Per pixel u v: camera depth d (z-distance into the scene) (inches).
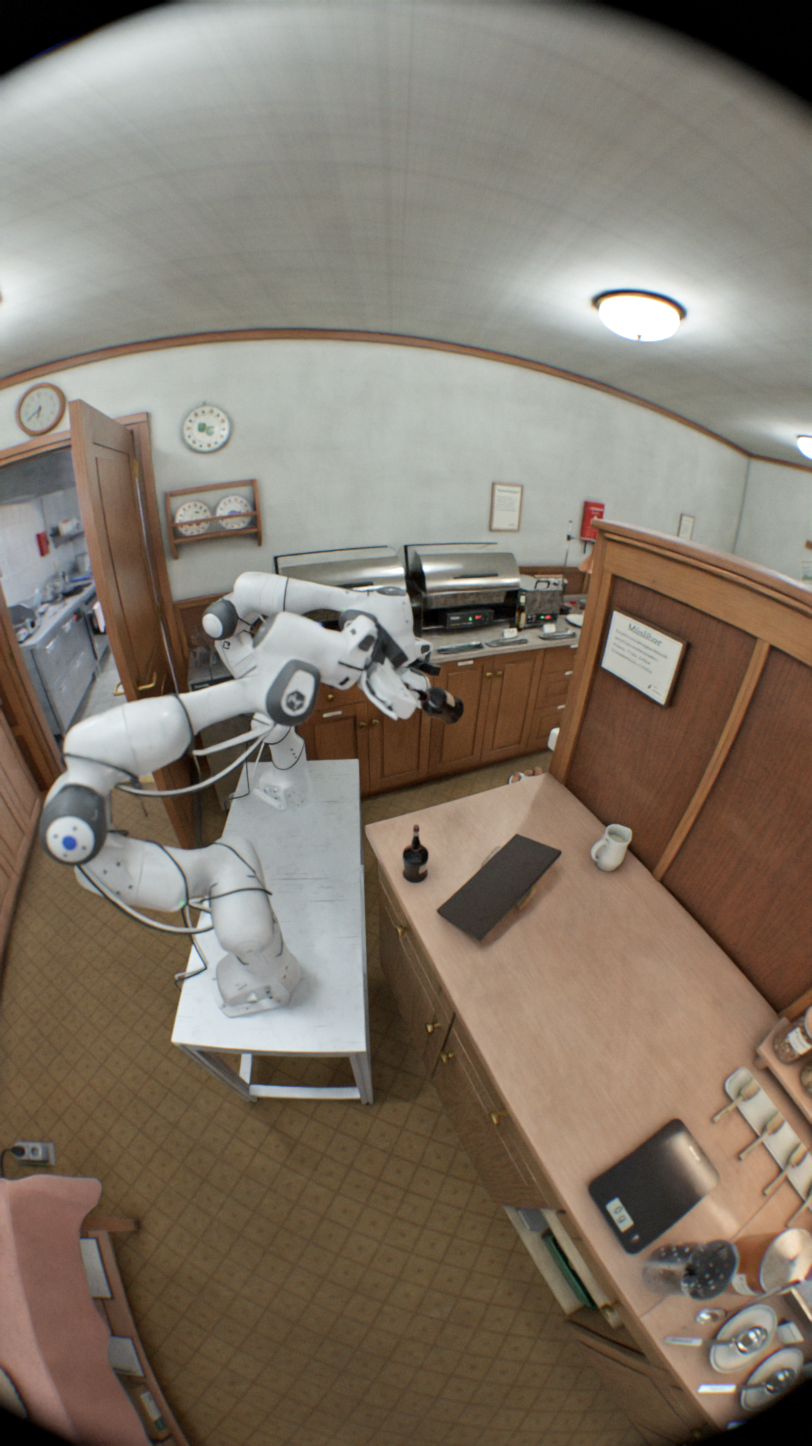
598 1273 13.42
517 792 49.92
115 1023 53.04
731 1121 17.96
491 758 105.09
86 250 19.90
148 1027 53.58
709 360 47.67
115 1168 34.29
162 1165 36.46
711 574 26.68
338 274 39.35
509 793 49.80
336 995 35.73
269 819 54.74
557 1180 17.85
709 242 16.70
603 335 52.51
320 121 10.06
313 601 43.26
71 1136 36.21
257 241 28.15
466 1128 36.08
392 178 18.28
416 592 86.15
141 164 10.45
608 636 38.83
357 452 80.72
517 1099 23.06
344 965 38.34
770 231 10.28
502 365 77.90
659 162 8.87
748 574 23.09
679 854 35.54
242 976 33.07
